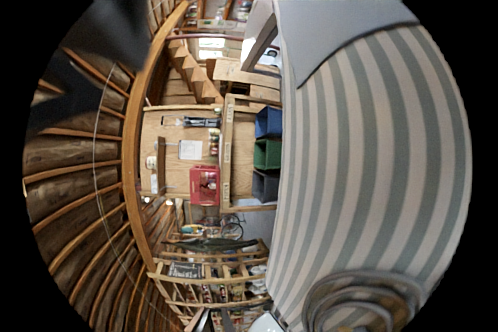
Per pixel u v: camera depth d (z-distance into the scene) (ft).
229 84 5.902
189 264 5.090
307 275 0.293
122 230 3.591
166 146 4.593
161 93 7.365
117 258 2.613
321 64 0.268
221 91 7.119
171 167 4.722
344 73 0.204
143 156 4.347
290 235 0.430
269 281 0.526
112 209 3.334
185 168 4.875
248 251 7.411
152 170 4.509
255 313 5.513
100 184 2.676
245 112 5.179
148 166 3.965
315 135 0.341
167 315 3.653
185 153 4.822
